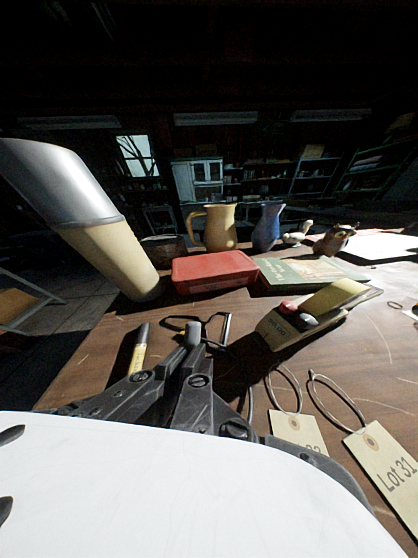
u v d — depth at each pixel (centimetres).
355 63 159.0
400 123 187.0
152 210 283.8
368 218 87.0
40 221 267.9
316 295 14.2
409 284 28.4
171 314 25.0
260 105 219.2
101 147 238.6
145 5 156.4
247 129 243.7
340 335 19.5
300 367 16.3
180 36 172.5
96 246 17.0
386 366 15.9
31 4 138.1
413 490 9.3
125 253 19.6
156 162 259.7
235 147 257.4
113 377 16.5
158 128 229.8
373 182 239.7
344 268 31.1
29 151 10.8
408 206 97.7
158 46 136.8
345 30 169.3
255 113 177.6
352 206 128.5
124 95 185.8
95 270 177.6
